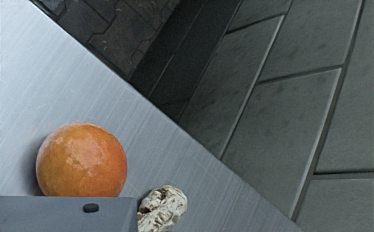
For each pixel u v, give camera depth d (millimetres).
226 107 840
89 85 335
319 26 778
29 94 305
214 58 1012
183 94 1014
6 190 288
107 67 346
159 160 367
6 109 294
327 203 521
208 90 936
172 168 374
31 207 161
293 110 686
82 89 331
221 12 1162
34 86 308
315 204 535
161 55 1271
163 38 1357
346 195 507
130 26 1377
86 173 262
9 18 300
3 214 153
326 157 572
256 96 788
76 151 263
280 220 449
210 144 800
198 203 387
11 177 291
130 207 164
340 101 617
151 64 1298
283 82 753
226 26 1081
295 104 691
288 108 698
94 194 267
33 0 1186
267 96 763
